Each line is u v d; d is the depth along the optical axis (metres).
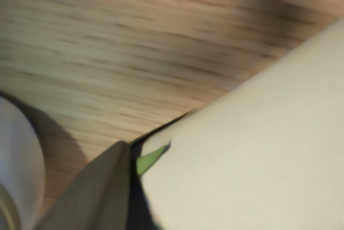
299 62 0.108
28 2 0.253
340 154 0.093
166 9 0.249
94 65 0.267
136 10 0.251
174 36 0.256
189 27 0.253
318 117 0.097
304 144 0.097
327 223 0.095
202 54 0.259
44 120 0.285
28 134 0.262
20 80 0.274
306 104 0.099
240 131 0.107
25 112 0.284
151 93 0.272
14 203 0.237
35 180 0.254
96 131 0.286
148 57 0.262
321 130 0.096
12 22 0.259
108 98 0.275
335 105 0.096
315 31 0.248
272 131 0.102
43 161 0.273
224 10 0.247
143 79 0.268
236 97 0.116
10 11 0.256
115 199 0.109
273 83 0.109
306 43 0.114
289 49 0.254
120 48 0.261
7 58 0.269
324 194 0.094
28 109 0.283
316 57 0.104
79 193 0.118
